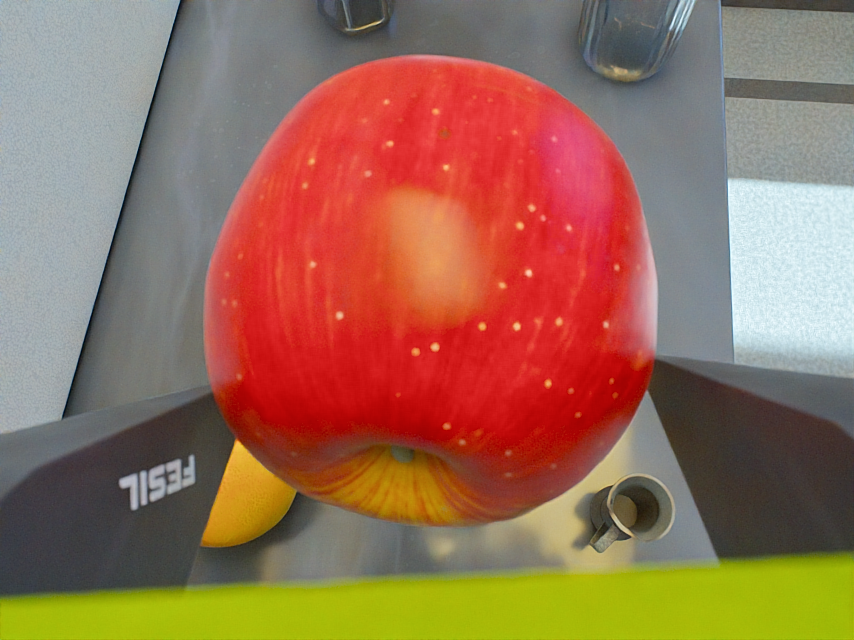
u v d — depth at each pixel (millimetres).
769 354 1238
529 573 345
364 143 77
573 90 437
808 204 1332
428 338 71
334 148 78
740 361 1236
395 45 455
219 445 100
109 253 414
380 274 71
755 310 1266
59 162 351
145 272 409
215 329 84
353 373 73
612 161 88
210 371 88
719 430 81
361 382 73
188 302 401
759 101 1412
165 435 82
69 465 62
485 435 75
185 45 463
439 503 94
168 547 81
